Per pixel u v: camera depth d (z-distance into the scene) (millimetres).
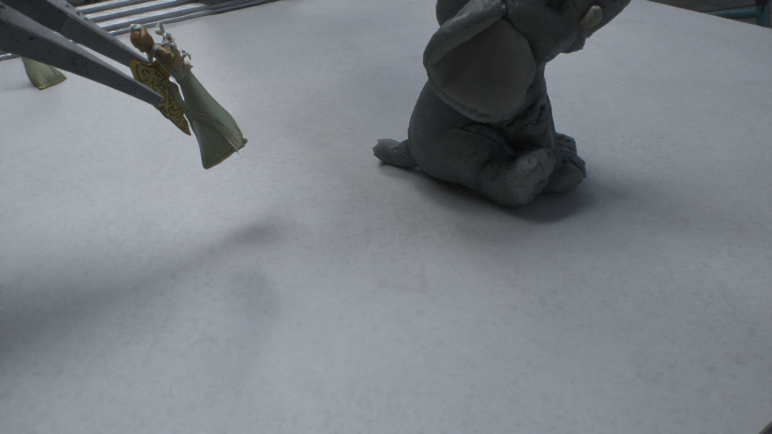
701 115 804
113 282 576
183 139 807
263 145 785
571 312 520
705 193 657
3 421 452
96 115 879
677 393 448
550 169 622
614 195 660
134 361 494
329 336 508
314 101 888
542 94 629
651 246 587
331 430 434
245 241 620
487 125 629
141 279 578
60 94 947
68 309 548
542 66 611
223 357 494
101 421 448
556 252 586
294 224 640
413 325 515
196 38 1136
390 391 460
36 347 511
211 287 564
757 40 1014
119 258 605
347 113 851
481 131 625
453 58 590
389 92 903
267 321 526
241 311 537
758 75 900
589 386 456
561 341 494
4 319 541
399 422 437
